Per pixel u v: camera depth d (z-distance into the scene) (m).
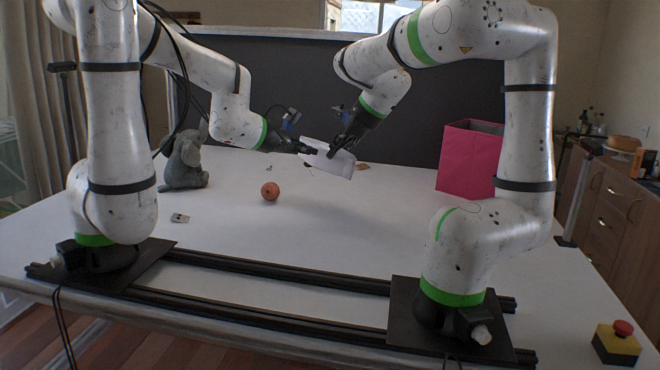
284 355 0.828
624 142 2.398
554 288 1.015
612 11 3.185
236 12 3.821
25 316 1.926
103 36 0.631
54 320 1.926
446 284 0.753
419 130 1.903
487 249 0.726
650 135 2.550
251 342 0.846
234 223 1.270
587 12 3.287
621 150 2.420
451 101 1.832
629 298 1.957
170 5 3.905
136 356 1.765
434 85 1.822
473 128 1.773
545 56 0.750
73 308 0.906
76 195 0.808
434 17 0.700
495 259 0.753
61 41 1.958
